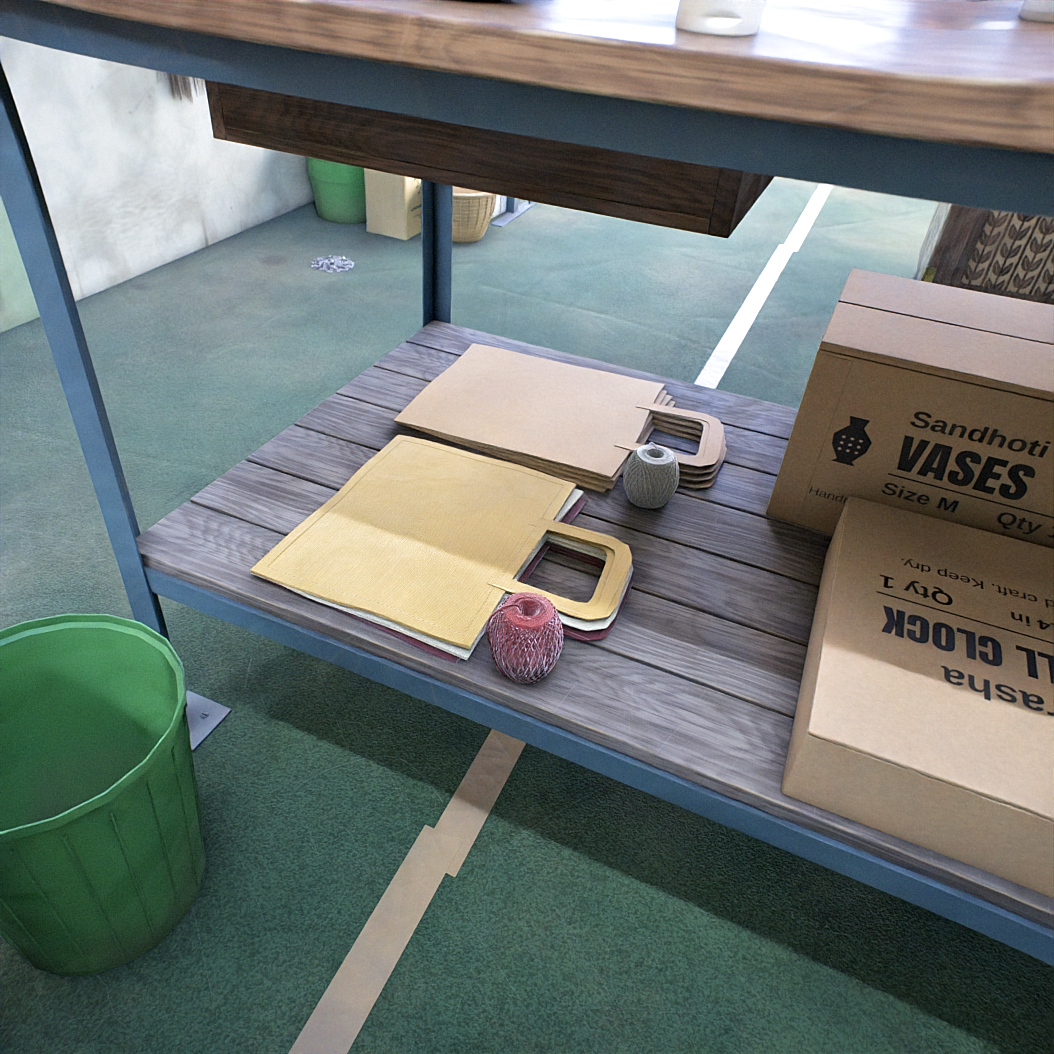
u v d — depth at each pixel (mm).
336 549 848
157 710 841
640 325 2078
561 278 2302
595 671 757
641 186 631
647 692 741
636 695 737
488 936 849
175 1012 780
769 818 667
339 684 1100
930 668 673
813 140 394
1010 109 333
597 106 426
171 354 1815
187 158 2178
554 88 431
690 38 389
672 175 617
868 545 799
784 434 1117
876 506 852
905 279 982
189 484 1439
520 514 910
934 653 687
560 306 2147
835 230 2759
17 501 1375
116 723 867
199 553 859
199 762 995
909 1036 801
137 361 1780
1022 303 939
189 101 2131
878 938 871
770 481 1024
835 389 852
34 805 866
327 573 818
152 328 1910
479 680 741
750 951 852
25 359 1759
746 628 813
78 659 816
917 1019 813
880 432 856
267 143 749
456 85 451
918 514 845
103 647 810
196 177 2225
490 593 805
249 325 1952
